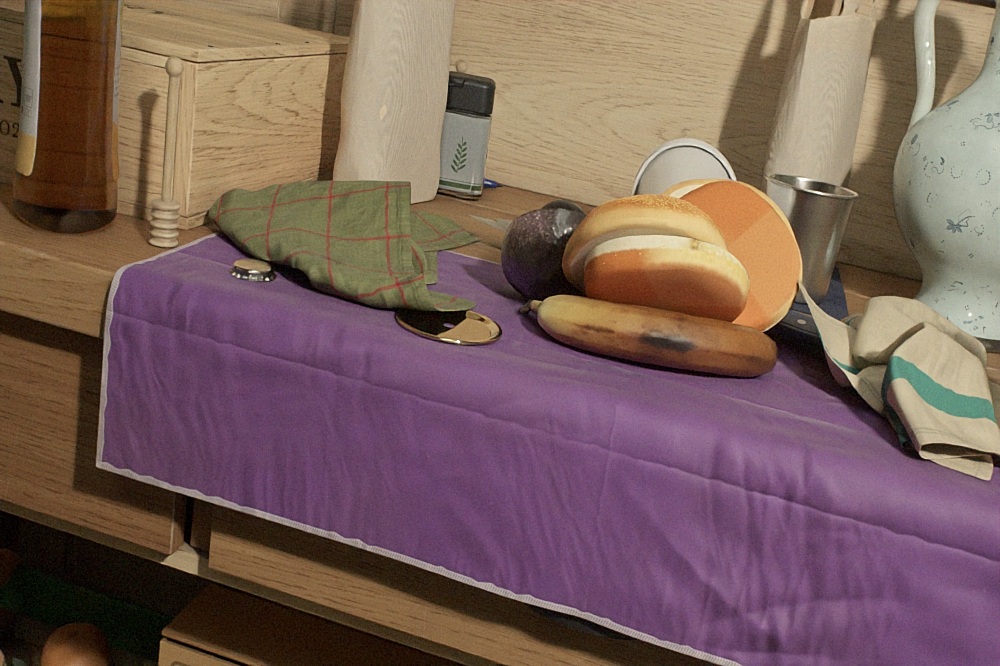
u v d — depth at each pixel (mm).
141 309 691
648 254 663
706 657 632
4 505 811
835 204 911
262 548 739
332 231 783
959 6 1067
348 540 681
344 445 670
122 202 829
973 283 901
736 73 1133
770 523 609
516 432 638
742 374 705
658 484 621
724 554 618
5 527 1439
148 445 706
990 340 901
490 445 644
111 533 769
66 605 1236
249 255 783
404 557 673
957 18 1070
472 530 656
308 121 1001
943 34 1076
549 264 746
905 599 597
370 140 970
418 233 913
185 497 765
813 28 966
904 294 1053
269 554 738
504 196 1161
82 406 756
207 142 826
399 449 660
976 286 902
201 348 683
